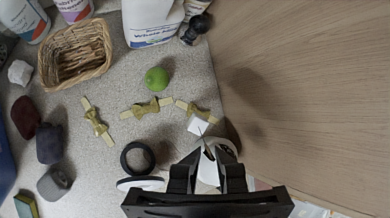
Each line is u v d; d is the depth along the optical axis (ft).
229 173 0.428
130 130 1.007
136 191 0.383
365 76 0.315
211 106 1.275
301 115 0.651
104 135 0.915
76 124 0.829
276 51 0.687
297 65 0.601
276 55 0.695
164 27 0.805
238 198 0.358
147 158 1.058
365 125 0.347
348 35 0.329
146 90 1.052
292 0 0.483
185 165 0.459
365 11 0.219
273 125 0.845
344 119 0.438
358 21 0.265
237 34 0.905
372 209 0.268
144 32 0.773
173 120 1.142
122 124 0.982
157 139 1.091
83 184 0.830
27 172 0.583
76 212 0.770
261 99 0.888
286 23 0.570
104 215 0.881
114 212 0.922
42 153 0.570
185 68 1.174
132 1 0.479
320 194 0.573
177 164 0.465
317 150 0.588
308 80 0.570
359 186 0.362
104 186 0.906
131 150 1.008
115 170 0.951
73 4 0.541
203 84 1.241
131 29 0.708
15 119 0.462
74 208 0.767
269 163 0.936
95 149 0.891
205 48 1.245
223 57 1.121
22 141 0.583
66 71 0.762
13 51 0.482
